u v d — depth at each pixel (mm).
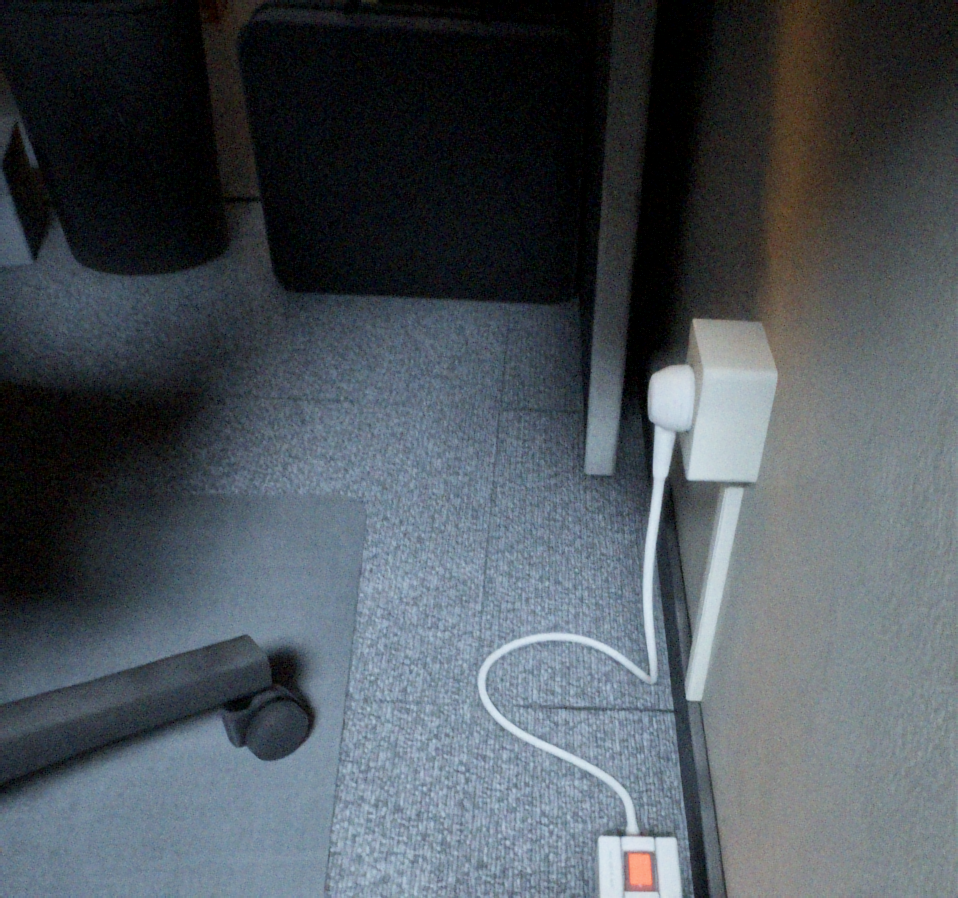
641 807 755
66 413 1102
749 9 646
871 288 389
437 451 1091
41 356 1190
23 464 1027
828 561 438
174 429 1091
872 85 394
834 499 431
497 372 1227
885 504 367
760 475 578
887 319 370
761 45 606
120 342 1226
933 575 321
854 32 419
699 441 569
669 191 1050
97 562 922
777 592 529
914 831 331
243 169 1688
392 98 1186
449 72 1168
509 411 1162
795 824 480
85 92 1187
